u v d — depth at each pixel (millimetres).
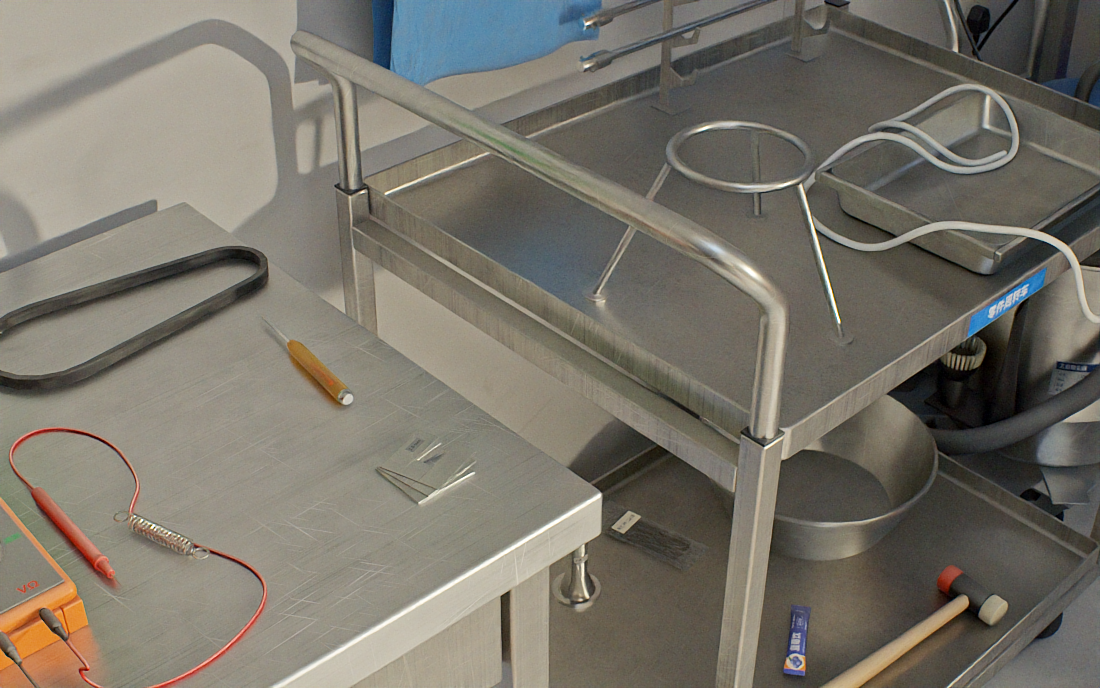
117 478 1020
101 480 1018
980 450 2028
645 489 2010
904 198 1498
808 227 1261
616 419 2066
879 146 1512
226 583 935
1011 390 2021
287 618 910
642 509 1975
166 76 1324
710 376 1238
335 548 965
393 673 989
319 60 1263
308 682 882
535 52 1500
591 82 1734
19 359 1140
